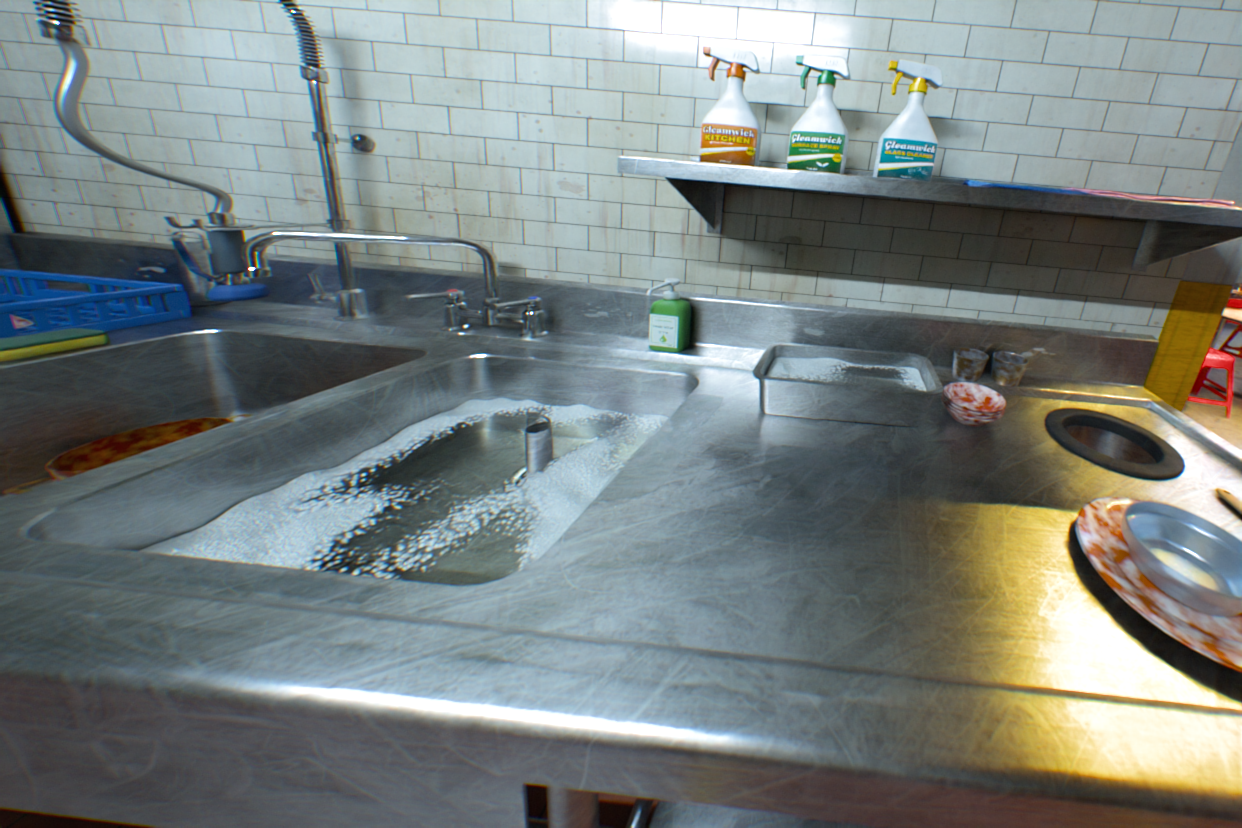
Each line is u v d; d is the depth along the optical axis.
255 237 0.656
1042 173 0.817
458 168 0.866
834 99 0.800
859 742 0.256
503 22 0.791
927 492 0.514
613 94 0.815
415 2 0.789
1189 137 0.789
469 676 0.272
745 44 0.782
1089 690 0.309
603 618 0.330
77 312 0.726
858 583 0.381
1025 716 0.277
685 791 0.256
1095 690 0.310
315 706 0.254
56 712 0.264
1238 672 0.332
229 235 0.685
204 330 0.798
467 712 0.255
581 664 0.285
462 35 0.800
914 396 0.644
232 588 0.328
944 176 0.827
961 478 0.547
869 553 0.415
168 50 0.831
